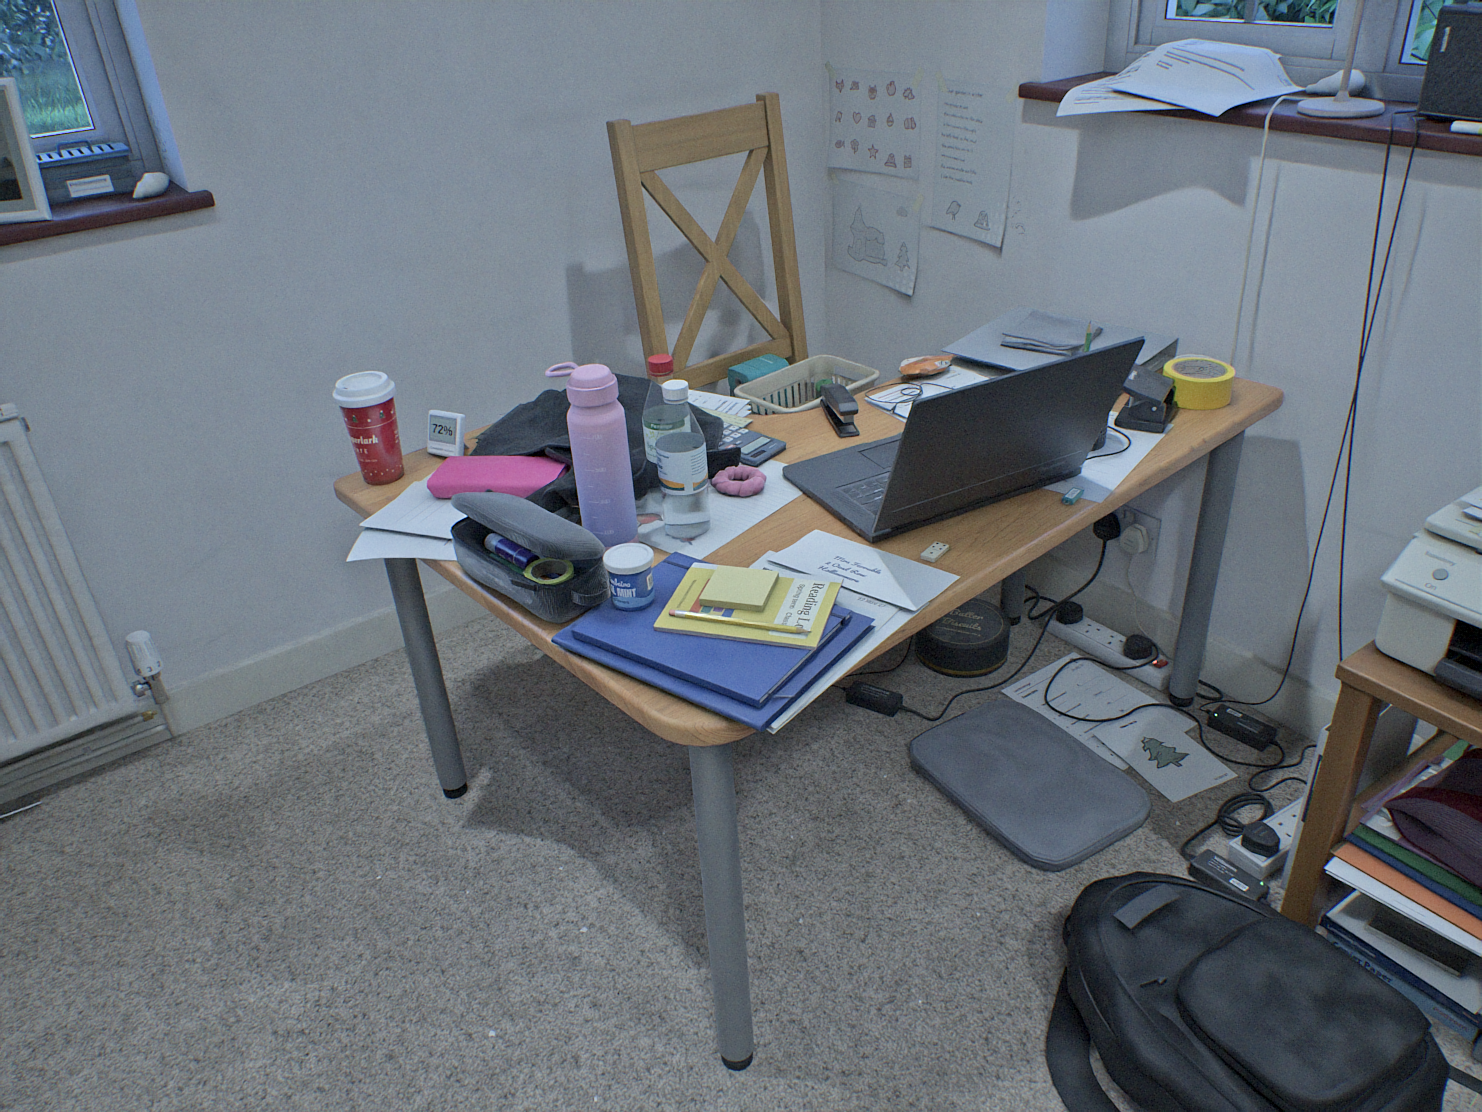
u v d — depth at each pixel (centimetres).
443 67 207.9
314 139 200.0
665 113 237.5
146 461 204.8
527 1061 158.3
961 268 240.8
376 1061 159.7
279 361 211.5
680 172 245.1
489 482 164.0
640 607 133.2
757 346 239.2
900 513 147.0
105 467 201.2
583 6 218.6
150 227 190.5
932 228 243.8
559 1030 162.4
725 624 128.9
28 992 173.6
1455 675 133.8
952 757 202.3
